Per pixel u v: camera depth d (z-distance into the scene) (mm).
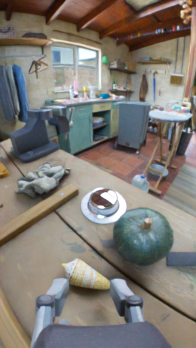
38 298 55
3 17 747
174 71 2230
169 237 113
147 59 2344
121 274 123
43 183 200
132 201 215
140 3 992
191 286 99
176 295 95
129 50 2524
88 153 2289
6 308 77
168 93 2634
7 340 51
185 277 109
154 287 107
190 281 104
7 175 279
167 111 1200
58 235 165
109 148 2446
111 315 88
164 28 1429
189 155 2260
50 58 1513
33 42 1136
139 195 226
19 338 56
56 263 133
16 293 98
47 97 1832
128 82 3101
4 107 1269
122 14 1233
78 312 90
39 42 1176
